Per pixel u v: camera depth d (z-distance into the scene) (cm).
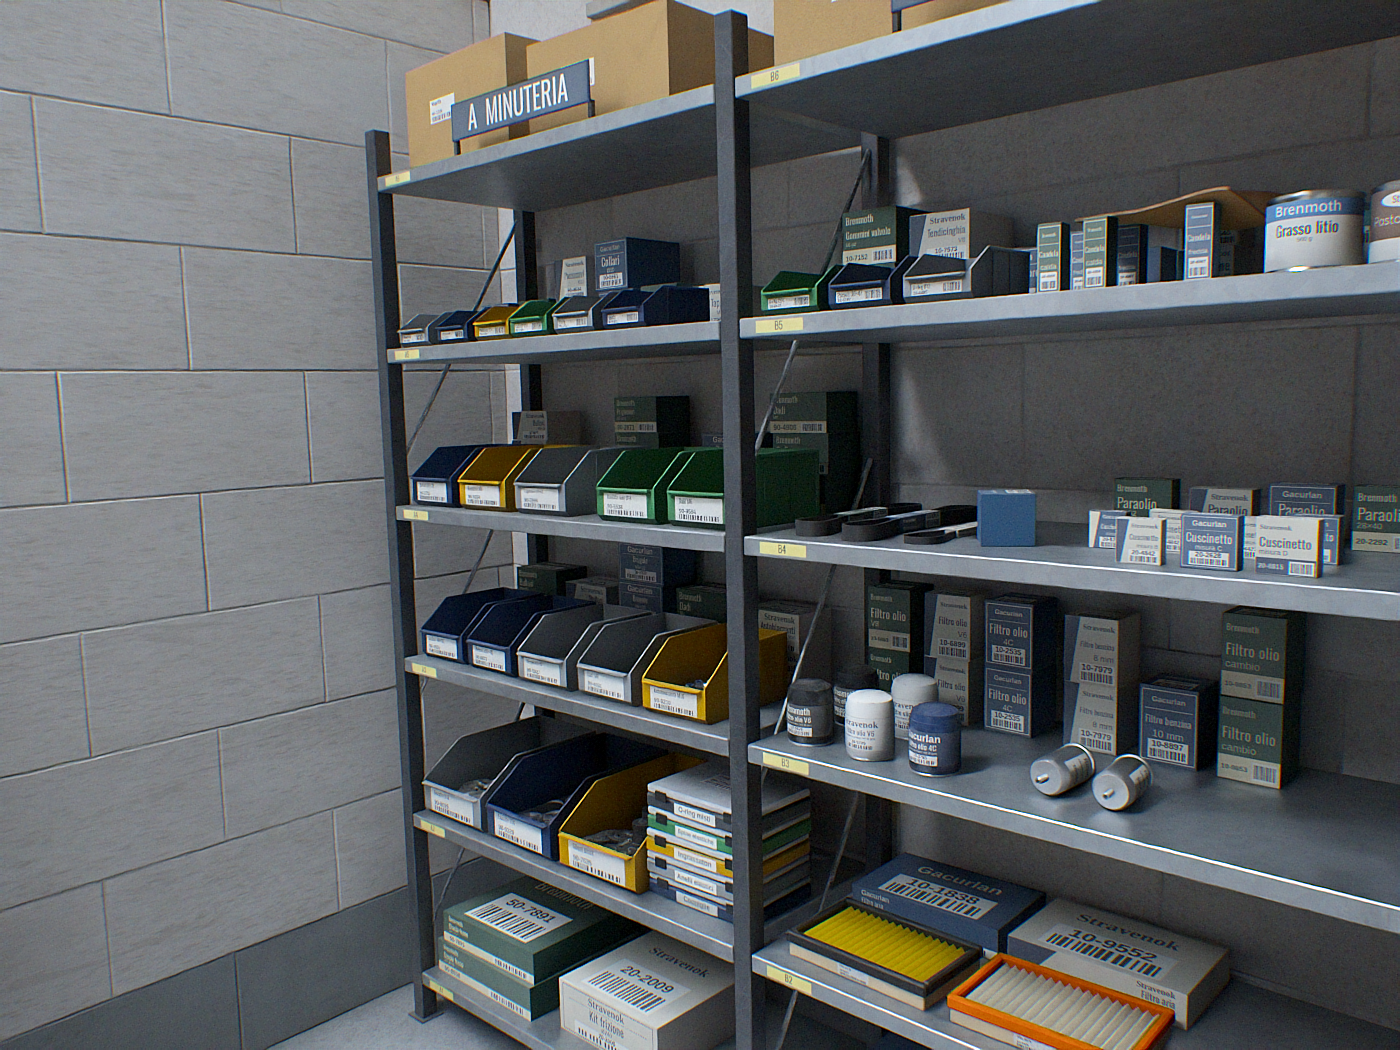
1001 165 189.2
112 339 217.1
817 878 214.5
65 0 207.4
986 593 190.5
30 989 213.6
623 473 209.0
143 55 218.0
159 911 230.6
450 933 256.1
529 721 275.0
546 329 207.6
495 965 245.5
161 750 228.8
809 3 165.3
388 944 271.5
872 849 215.0
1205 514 134.0
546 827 224.1
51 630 212.4
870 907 192.6
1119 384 179.4
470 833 241.2
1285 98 159.1
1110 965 168.8
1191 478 173.3
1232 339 167.2
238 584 238.5
